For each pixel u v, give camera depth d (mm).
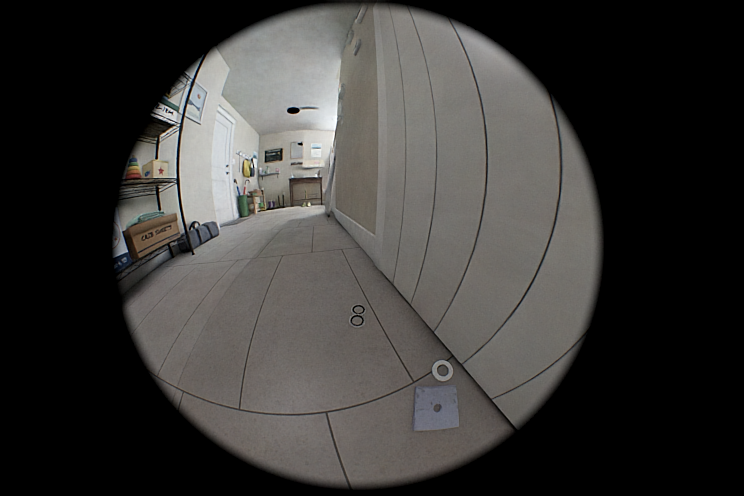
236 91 657
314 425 70
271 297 321
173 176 333
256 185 2875
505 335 82
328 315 288
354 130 609
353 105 559
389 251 390
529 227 67
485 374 86
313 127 2738
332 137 3160
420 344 207
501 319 94
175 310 140
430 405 89
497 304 104
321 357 187
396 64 144
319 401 109
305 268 485
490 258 120
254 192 2490
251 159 2270
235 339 171
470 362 120
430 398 100
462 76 58
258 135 2367
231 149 1431
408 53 94
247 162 2086
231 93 637
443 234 198
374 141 418
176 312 138
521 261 78
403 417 83
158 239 210
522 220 74
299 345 204
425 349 195
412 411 89
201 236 661
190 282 275
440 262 210
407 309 304
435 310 220
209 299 244
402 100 196
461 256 166
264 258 542
